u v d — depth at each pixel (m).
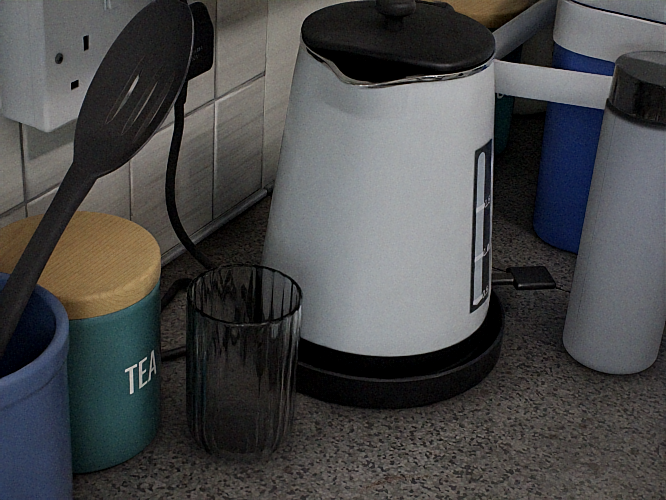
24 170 0.745
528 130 1.170
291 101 0.749
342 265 0.741
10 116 0.707
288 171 0.755
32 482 0.574
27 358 0.626
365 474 0.714
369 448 0.735
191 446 0.726
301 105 0.733
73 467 0.691
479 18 1.029
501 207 1.025
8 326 0.595
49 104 0.691
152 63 0.605
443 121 0.708
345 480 0.708
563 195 0.942
